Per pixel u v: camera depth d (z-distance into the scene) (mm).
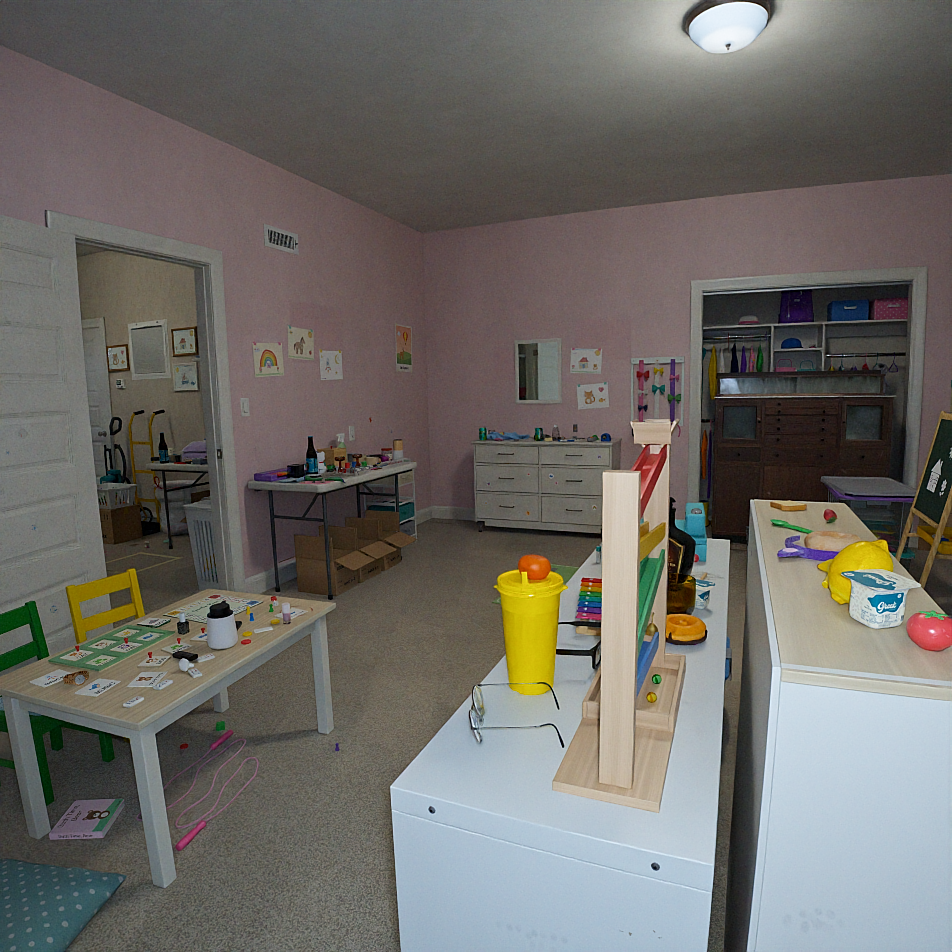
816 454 4354
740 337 5255
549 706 953
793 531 1087
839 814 557
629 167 4142
